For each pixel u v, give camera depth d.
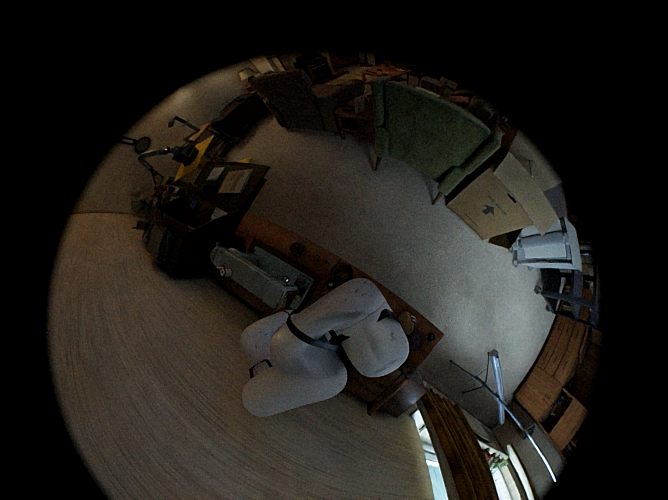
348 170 1.120
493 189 0.427
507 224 0.562
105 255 0.257
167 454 0.145
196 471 0.161
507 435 1.047
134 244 0.511
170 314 0.430
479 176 0.434
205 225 0.580
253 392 0.230
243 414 0.347
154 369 0.259
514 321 1.067
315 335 0.178
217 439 0.250
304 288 0.718
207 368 0.388
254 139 1.105
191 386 0.310
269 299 0.511
